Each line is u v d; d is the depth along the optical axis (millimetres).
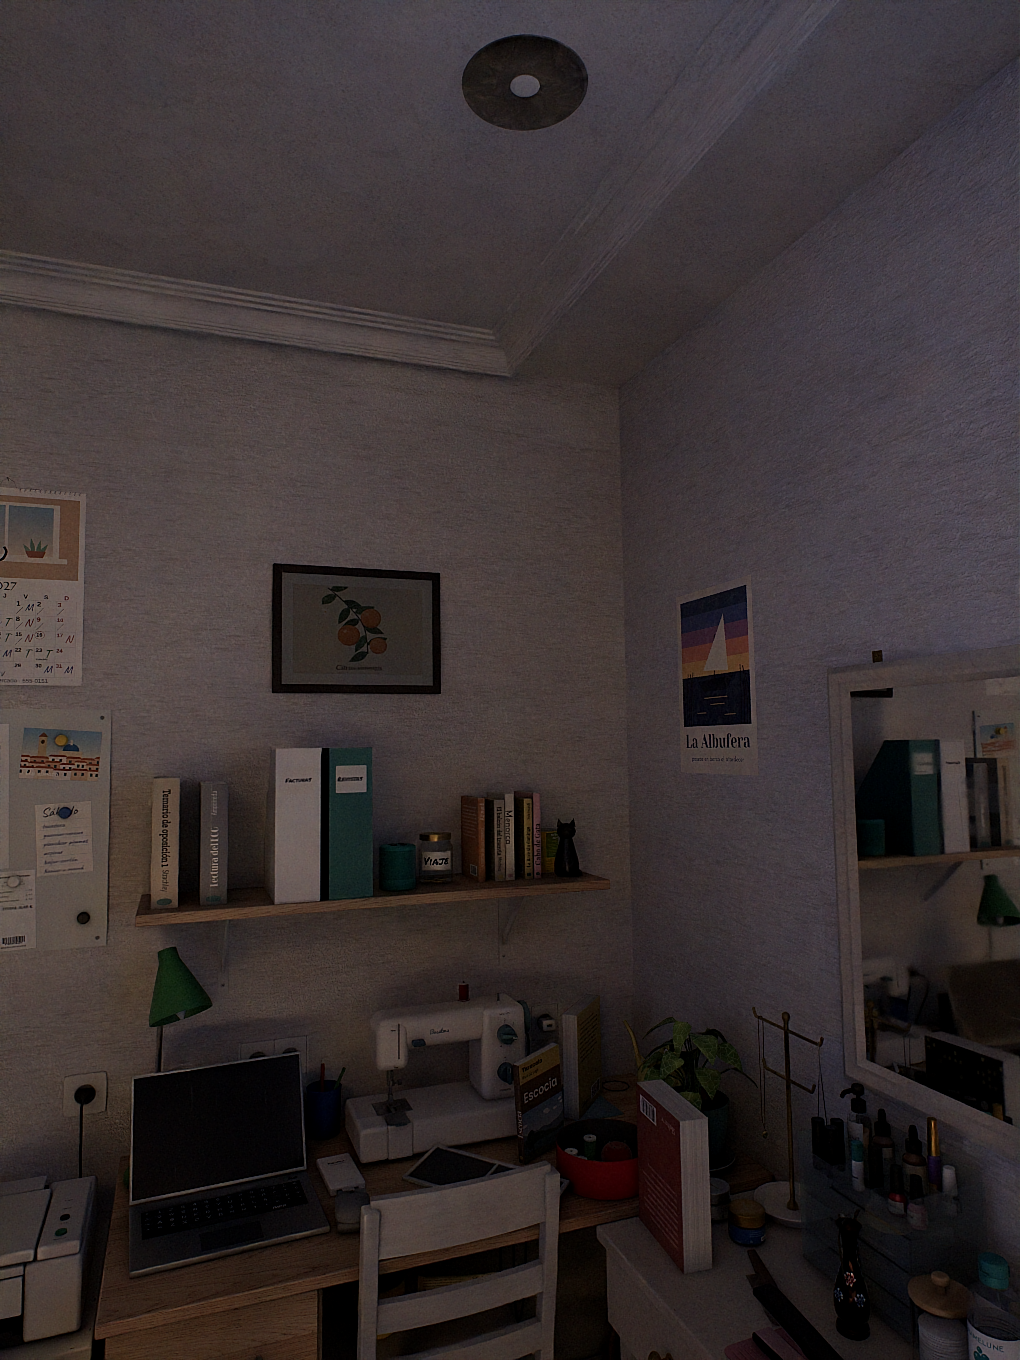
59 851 1837
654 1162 1460
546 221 1714
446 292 1976
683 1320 1247
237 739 1991
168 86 1352
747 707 1846
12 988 1797
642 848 2257
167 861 1733
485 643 2222
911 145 1449
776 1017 1743
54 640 1869
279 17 1228
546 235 1761
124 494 1947
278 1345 1382
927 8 1181
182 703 1956
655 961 2187
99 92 1363
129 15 1221
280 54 1293
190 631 1973
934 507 1394
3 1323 1436
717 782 1946
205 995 1737
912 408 1439
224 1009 1937
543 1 1208
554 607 2298
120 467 1948
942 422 1382
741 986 1853
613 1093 2115
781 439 1754
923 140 1426
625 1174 1622
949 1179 1247
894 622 1469
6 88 1352
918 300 1431
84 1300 1504
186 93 1367
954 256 1365
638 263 1796
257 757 2003
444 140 1482
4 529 1852
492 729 2211
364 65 1316
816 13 1156
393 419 2182
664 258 1779
